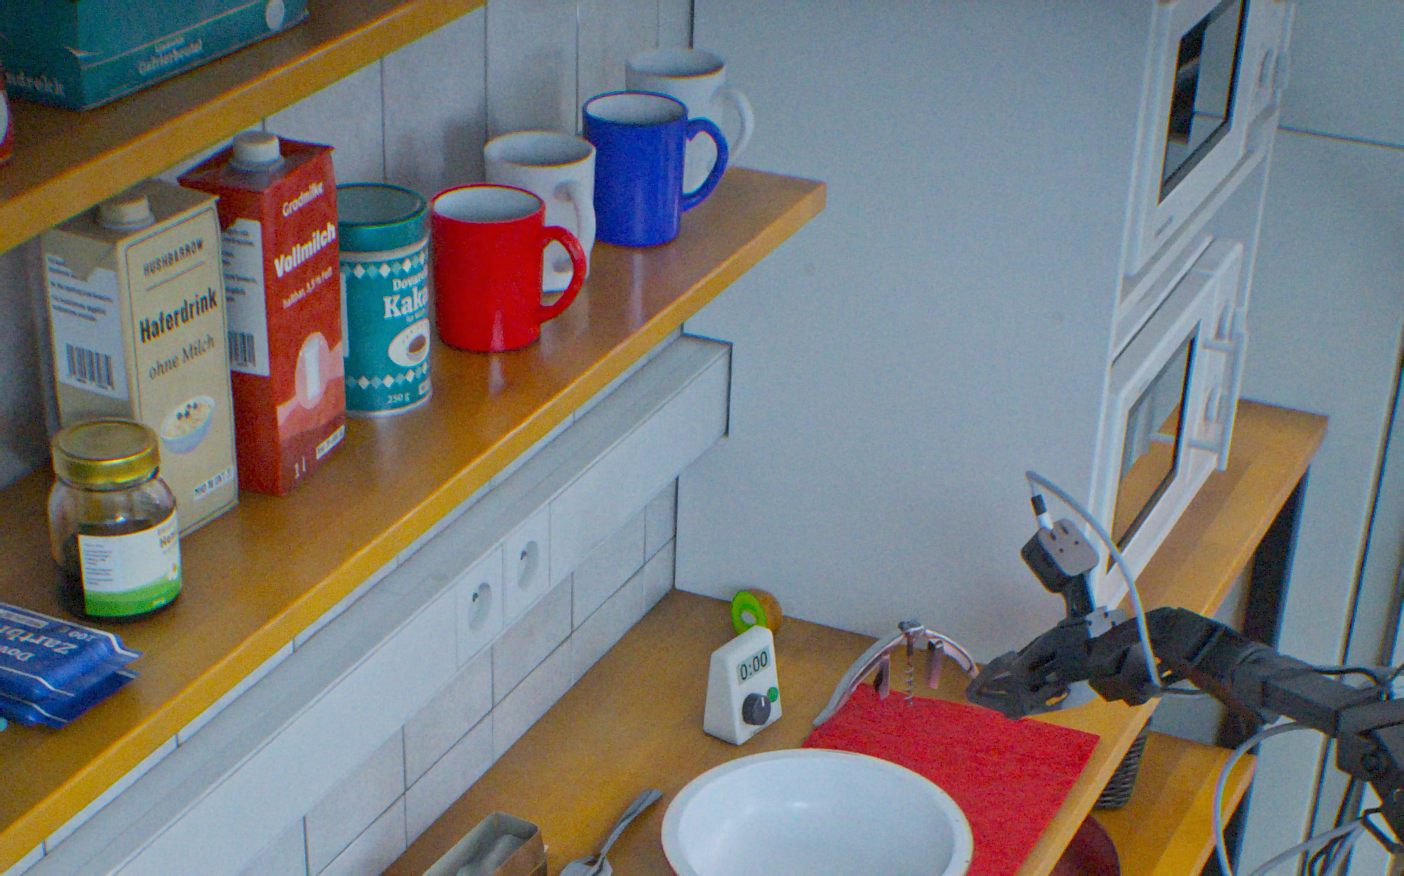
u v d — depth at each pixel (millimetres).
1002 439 2422
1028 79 2241
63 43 1258
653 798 2328
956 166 2308
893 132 2318
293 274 1548
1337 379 3043
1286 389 3077
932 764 2388
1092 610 2057
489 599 2171
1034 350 2363
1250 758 3266
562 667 2471
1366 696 1813
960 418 2430
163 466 1518
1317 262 2985
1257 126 2600
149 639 1455
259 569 1527
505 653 2346
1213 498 2868
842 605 2589
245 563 1533
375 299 1659
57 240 1447
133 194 1452
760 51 2335
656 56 2066
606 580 2512
